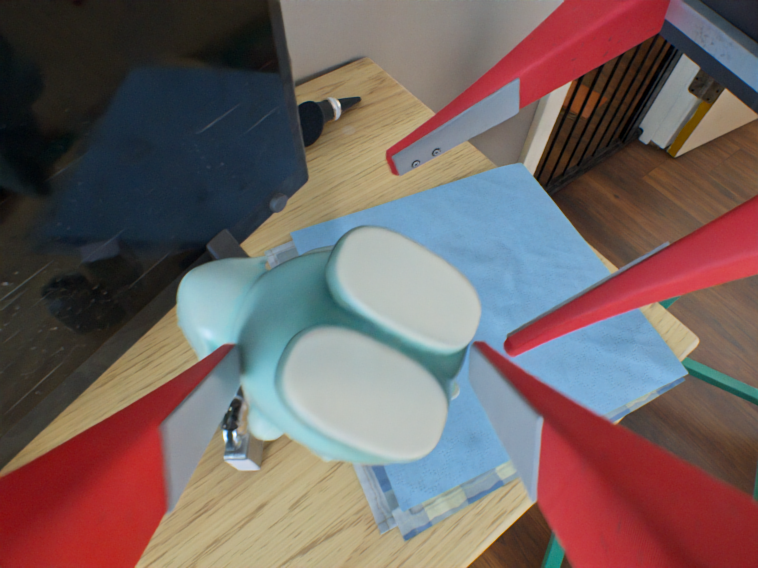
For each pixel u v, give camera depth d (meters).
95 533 0.063
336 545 0.259
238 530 0.261
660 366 0.315
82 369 0.234
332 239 0.362
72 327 0.215
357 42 0.480
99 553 0.064
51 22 0.146
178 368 0.309
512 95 0.173
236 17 0.203
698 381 1.153
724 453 1.065
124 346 0.252
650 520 0.057
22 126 0.154
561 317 0.135
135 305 0.242
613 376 0.310
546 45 0.168
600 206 1.439
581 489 0.073
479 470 0.277
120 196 0.201
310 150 0.416
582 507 0.072
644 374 0.311
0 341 0.187
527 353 0.317
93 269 0.208
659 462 0.070
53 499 0.059
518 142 0.878
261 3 0.211
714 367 1.174
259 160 0.267
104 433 0.078
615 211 1.430
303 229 0.366
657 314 0.339
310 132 0.408
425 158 0.180
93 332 0.227
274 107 0.254
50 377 0.219
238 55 0.215
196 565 0.252
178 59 0.190
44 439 0.283
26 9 0.139
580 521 0.073
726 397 1.134
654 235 1.386
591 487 0.070
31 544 0.052
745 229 0.128
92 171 0.184
